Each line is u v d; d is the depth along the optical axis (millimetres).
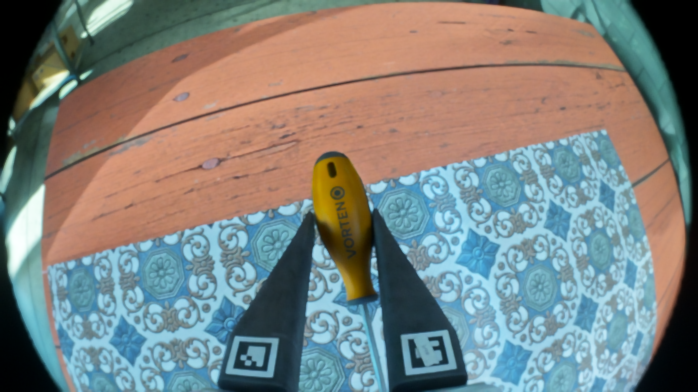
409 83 430
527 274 340
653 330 304
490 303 326
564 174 396
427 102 420
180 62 425
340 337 306
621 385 272
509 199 374
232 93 406
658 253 364
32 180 1150
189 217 341
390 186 369
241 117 392
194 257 324
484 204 369
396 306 126
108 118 383
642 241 368
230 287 316
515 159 397
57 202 329
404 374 98
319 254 336
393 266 148
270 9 1637
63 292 284
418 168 382
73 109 388
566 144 417
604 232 368
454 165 385
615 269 348
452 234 353
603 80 505
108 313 287
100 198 339
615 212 382
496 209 368
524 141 411
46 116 1312
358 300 176
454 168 384
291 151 379
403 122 404
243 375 99
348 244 182
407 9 498
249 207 350
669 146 720
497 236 356
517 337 312
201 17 1604
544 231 362
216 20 1591
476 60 463
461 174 382
